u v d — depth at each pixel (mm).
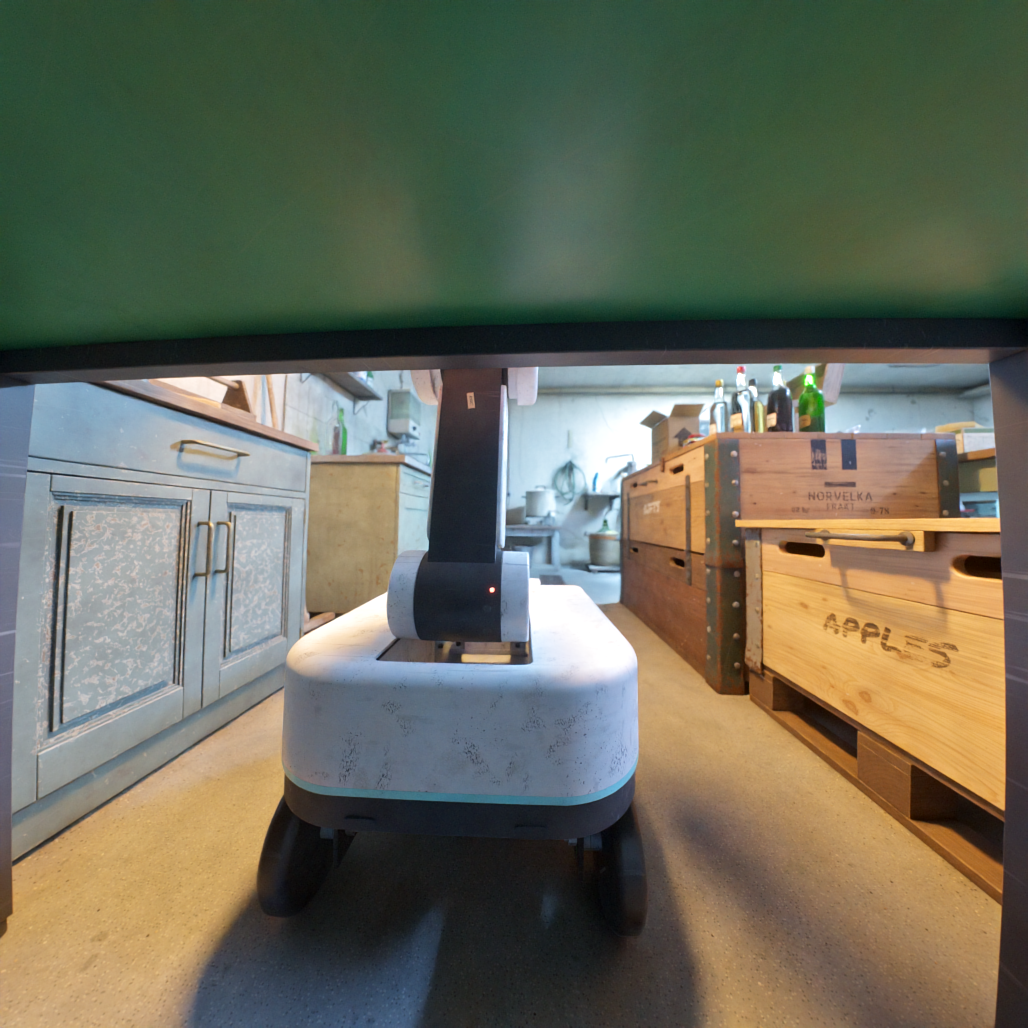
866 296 281
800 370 3566
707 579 1100
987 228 209
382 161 181
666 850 520
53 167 178
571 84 147
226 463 803
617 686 385
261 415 1407
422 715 364
